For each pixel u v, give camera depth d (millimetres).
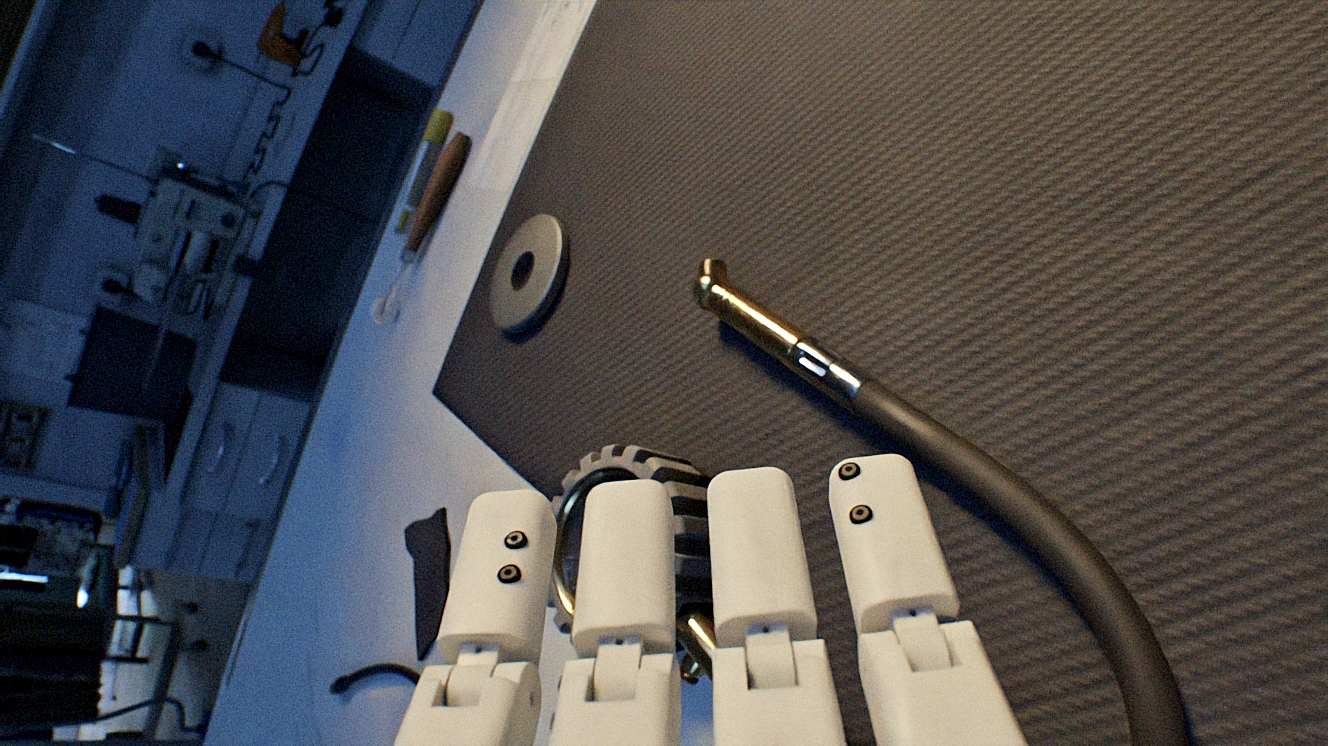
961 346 208
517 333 389
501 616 101
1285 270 151
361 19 1706
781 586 100
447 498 400
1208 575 147
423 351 476
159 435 2040
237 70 2019
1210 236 165
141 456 1913
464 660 98
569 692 89
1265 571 140
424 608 381
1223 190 165
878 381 218
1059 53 208
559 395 345
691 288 299
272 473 1836
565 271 370
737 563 104
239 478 1826
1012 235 205
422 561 394
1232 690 137
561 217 391
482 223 464
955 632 92
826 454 231
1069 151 198
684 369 289
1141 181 181
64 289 1893
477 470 384
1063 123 202
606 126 384
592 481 262
